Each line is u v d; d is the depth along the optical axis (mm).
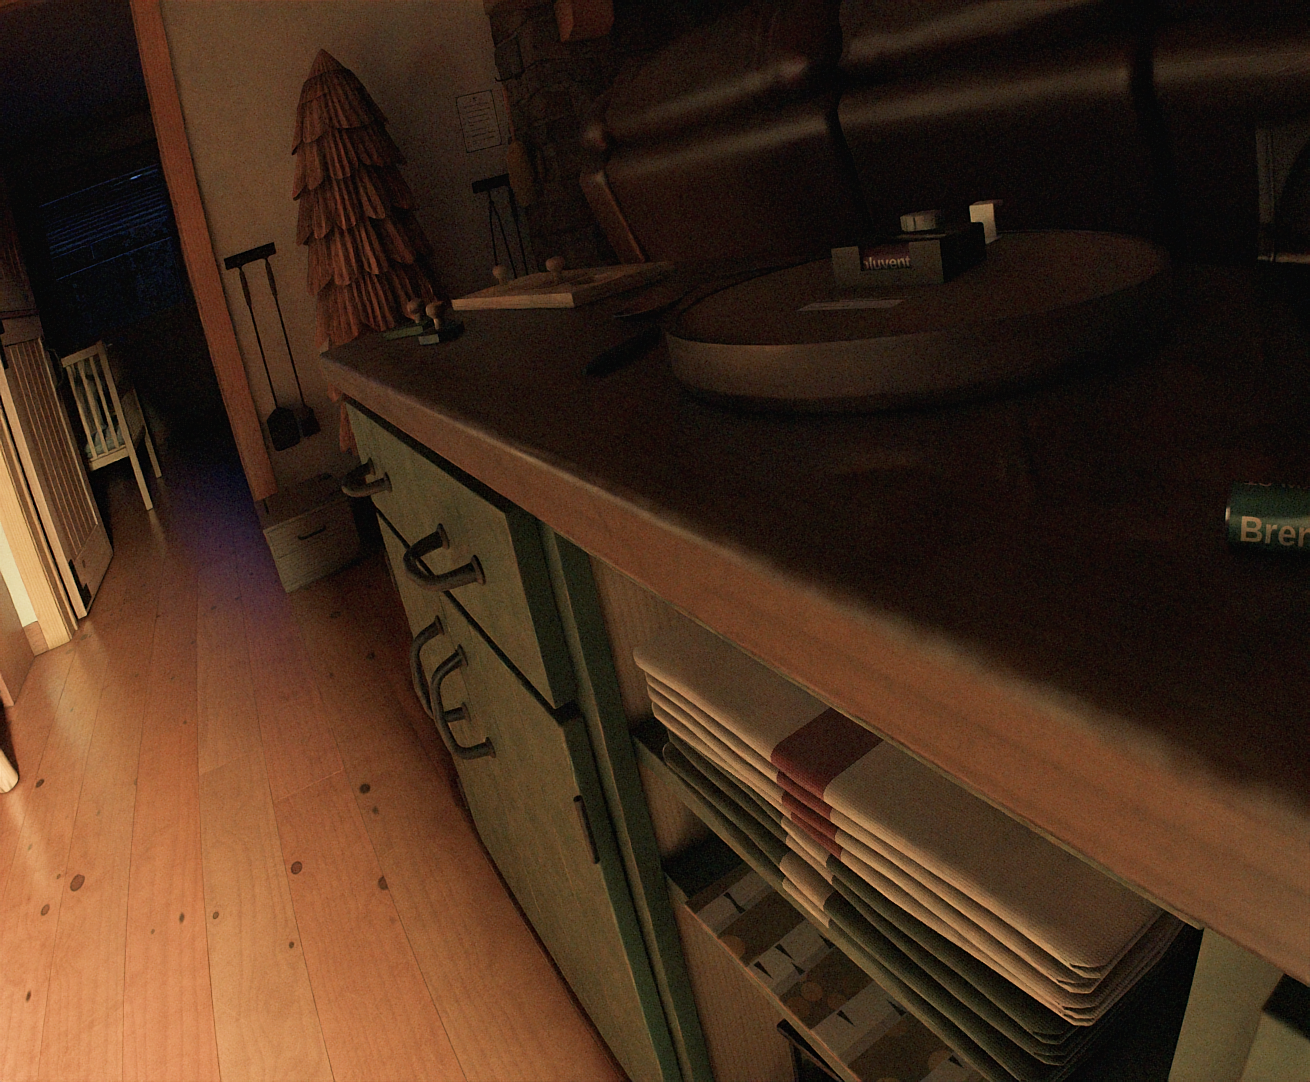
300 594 2569
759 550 231
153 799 1645
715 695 399
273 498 2832
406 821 1440
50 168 5575
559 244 3127
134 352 6227
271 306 2882
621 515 299
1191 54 503
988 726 163
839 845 340
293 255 2886
